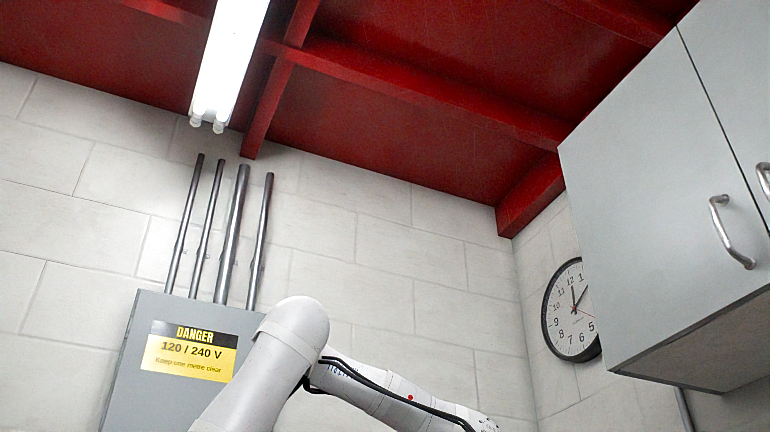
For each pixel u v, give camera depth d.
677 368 1.190
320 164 2.046
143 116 1.855
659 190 1.194
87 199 1.632
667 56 1.267
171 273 1.573
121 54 1.732
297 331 0.826
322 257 1.843
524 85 1.816
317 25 1.652
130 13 1.625
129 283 1.553
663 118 1.233
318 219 1.915
